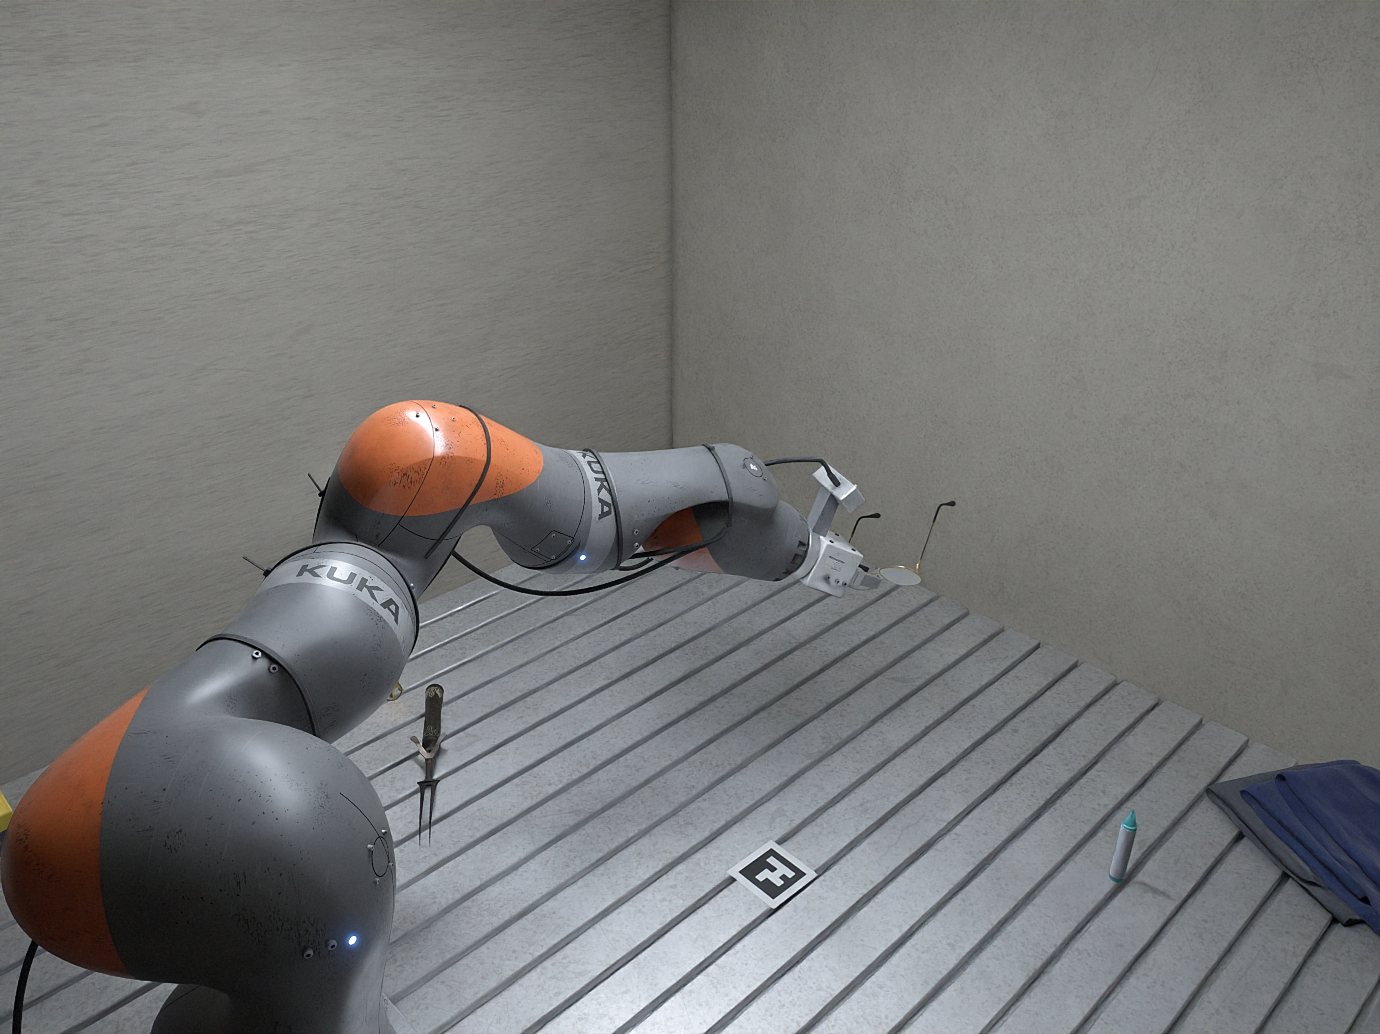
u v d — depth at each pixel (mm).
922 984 1102
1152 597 1957
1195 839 1277
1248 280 1665
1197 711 1964
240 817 681
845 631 1647
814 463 2472
